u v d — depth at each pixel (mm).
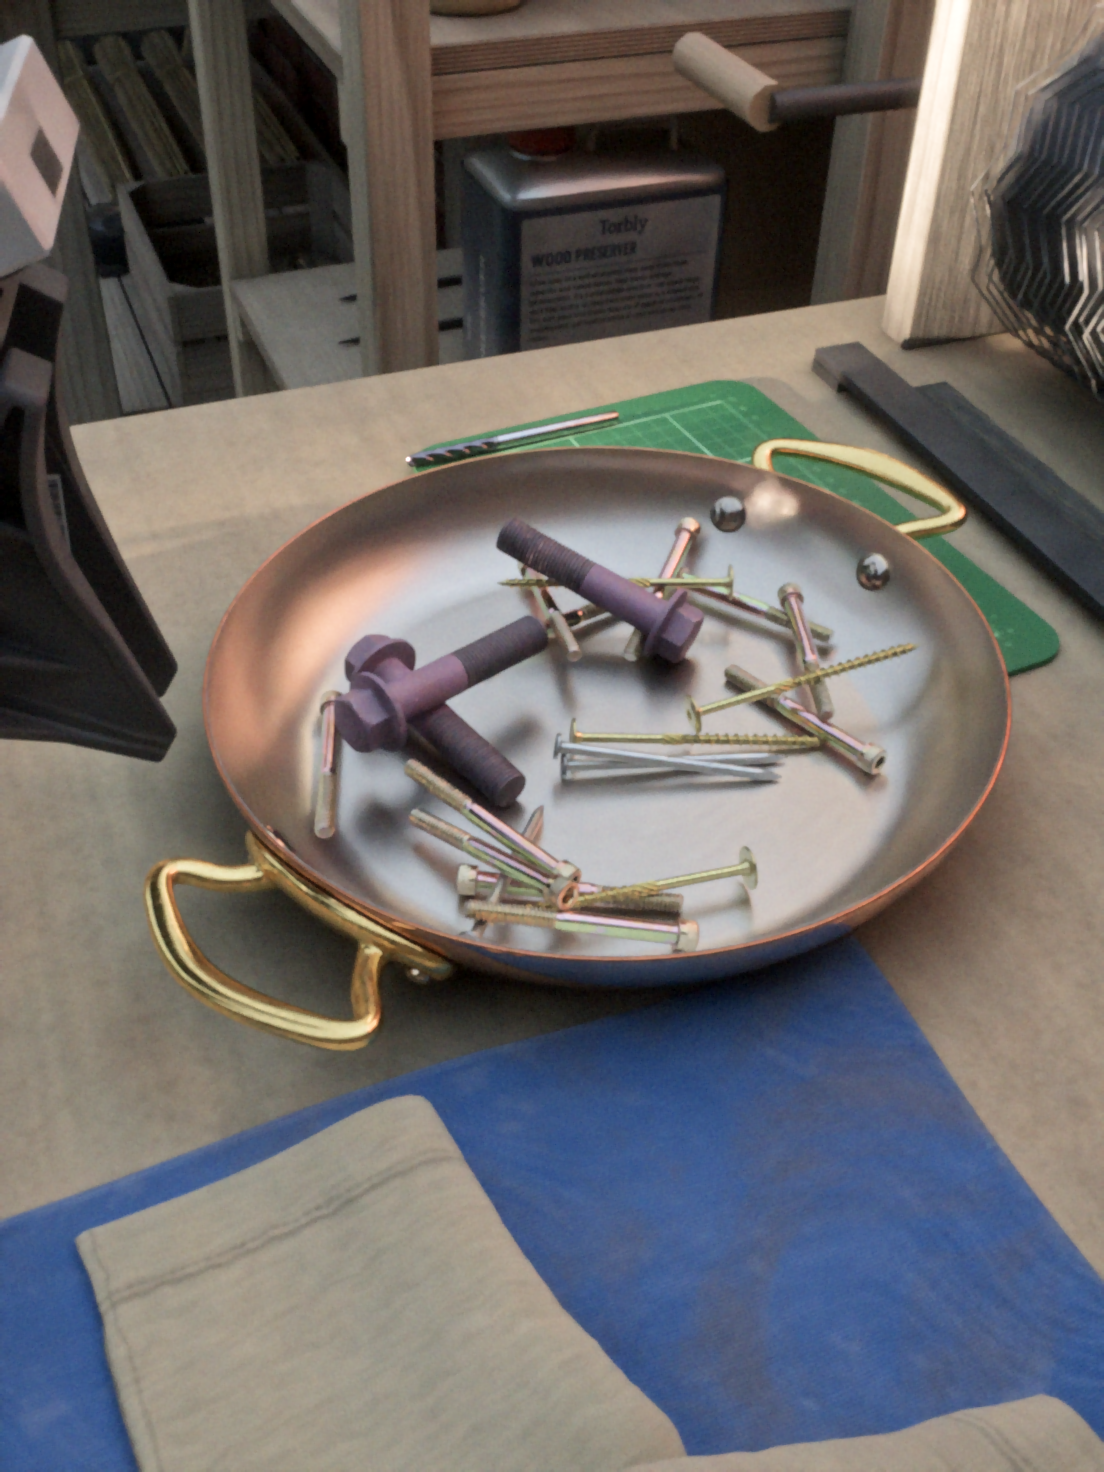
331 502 636
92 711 402
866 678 540
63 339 1673
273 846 428
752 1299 367
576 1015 433
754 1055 423
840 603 562
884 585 551
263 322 1430
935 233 717
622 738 508
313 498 639
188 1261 367
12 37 1464
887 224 1080
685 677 543
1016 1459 323
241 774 477
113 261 2129
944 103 678
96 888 466
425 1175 374
